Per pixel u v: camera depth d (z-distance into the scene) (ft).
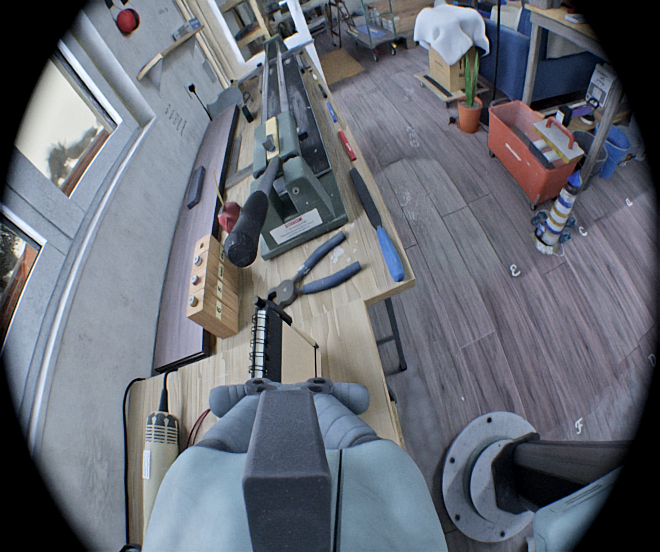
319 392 0.396
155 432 0.999
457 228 4.229
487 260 3.767
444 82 5.505
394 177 5.289
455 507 2.334
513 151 3.639
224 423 0.276
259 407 0.167
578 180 2.331
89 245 1.414
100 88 1.801
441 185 4.767
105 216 1.653
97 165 1.766
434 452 2.882
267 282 1.820
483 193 4.333
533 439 2.073
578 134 3.221
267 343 0.684
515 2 4.079
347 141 2.220
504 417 2.594
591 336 2.519
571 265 3.080
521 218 3.811
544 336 2.893
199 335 1.680
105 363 1.364
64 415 0.917
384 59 8.490
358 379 1.009
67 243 1.356
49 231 1.190
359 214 1.801
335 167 2.135
